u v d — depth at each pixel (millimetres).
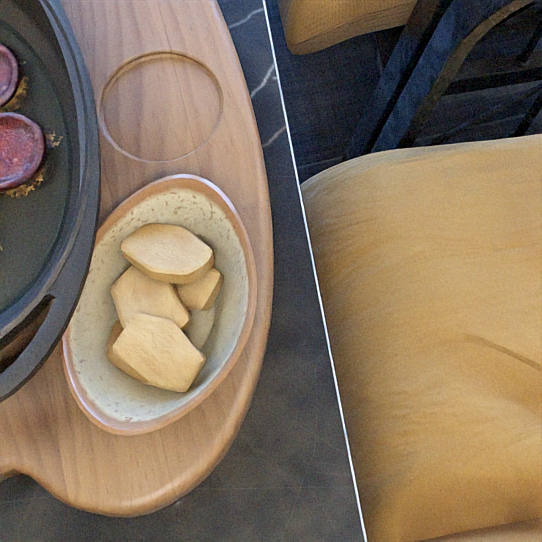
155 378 411
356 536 425
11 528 430
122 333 415
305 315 461
